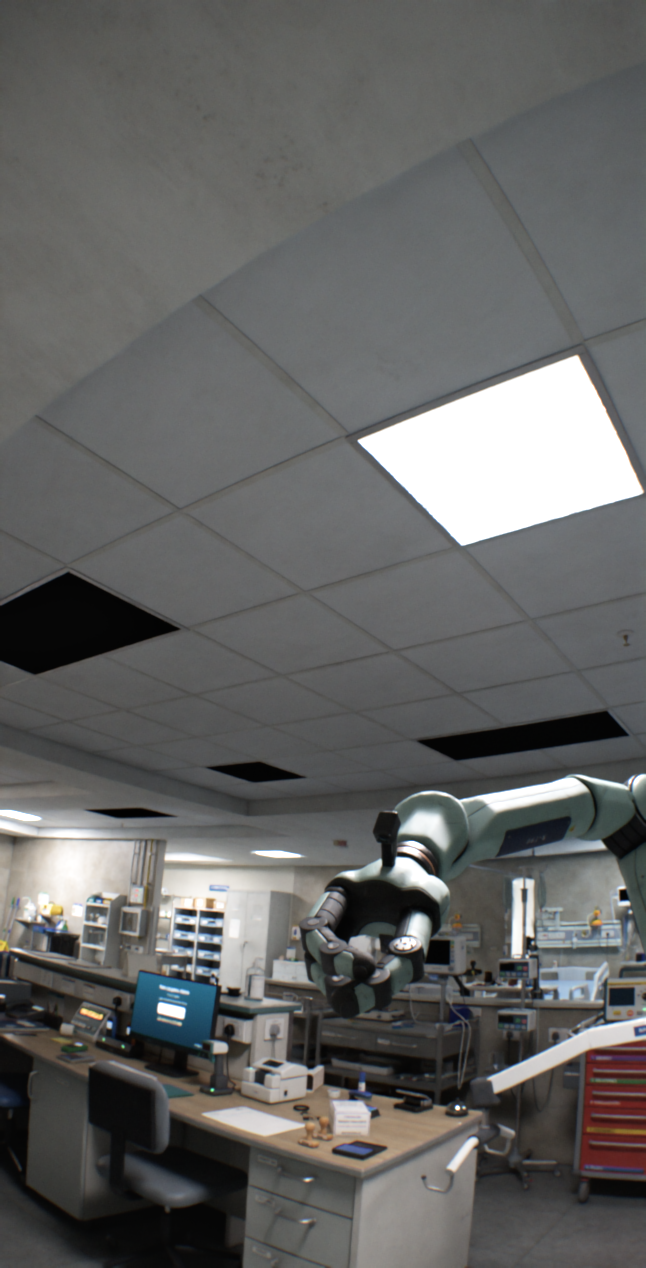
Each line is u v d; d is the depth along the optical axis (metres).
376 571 2.227
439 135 0.791
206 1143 2.447
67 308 1.110
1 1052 3.012
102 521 2.045
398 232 1.100
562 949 7.724
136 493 1.902
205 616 2.630
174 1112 1.943
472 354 1.357
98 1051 2.685
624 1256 1.828
